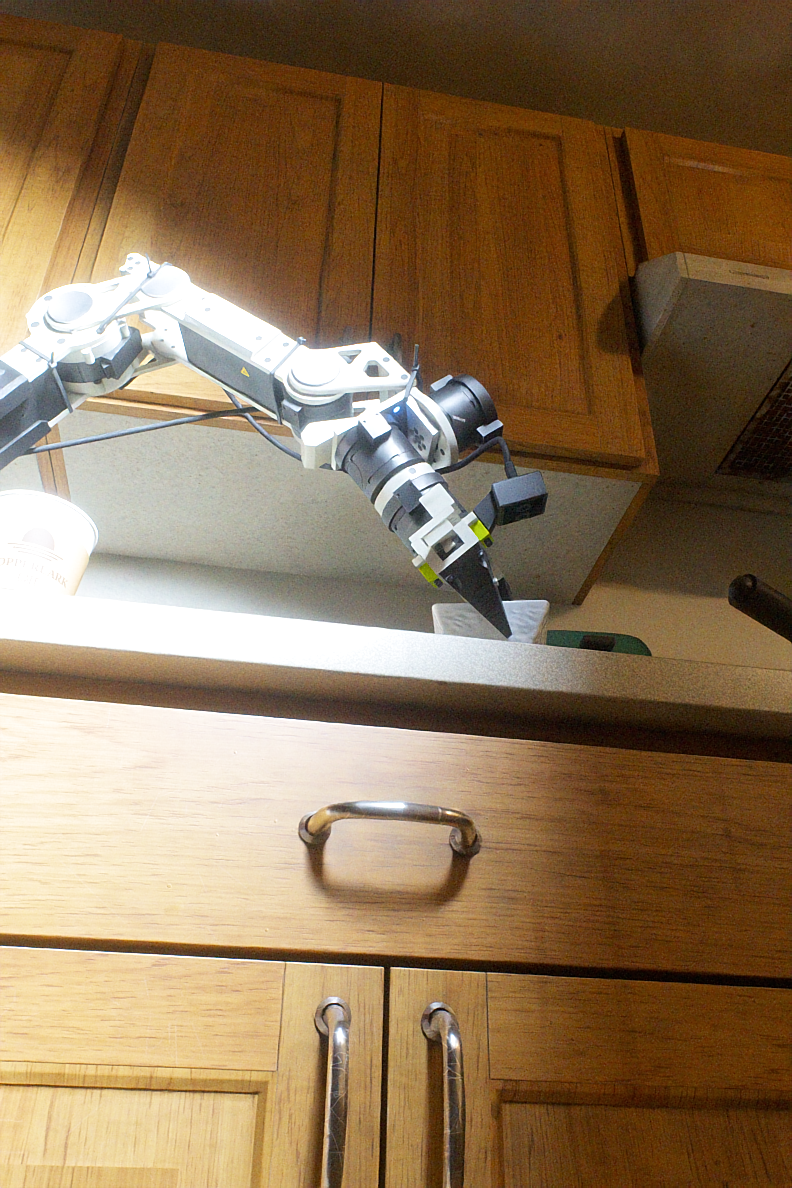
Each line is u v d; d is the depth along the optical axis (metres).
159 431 1.190
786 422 1.537
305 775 0.632
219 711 0.667
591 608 1.509
